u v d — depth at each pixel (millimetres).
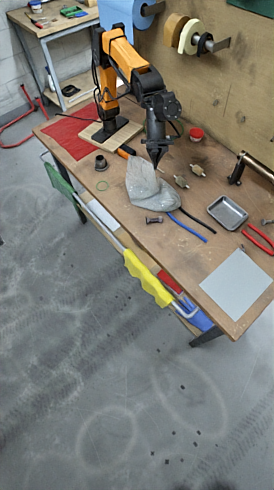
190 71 939
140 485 1168
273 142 853
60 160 1050
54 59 2468
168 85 1085
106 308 1631
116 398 1370
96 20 1985
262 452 1218
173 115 608
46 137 1121
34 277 1743
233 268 791
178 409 1333
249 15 655
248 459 1206
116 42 636
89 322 1589
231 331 698
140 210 905
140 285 1702
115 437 1272
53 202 2057
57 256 1819
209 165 1006
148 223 879
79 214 1824
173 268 797
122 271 1753
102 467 1207
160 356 1480
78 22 1879
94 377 1428
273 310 1588
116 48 634
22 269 1774
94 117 1180
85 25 1957
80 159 1038
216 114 982
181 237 849
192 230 849
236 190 942
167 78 1060
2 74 2248
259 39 672
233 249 823
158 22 900
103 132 1074
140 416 1321
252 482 1163
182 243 838
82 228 1928
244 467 1191
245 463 1198
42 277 1742
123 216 895
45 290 1696
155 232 861
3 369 1447
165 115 600
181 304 1355
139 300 1653
